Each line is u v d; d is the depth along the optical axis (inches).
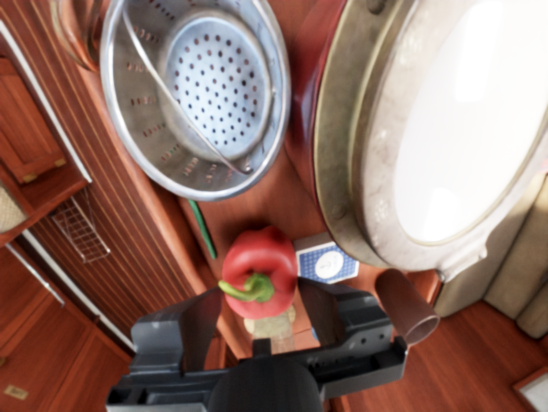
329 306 4.48
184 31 4.85
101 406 40.90
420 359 43.16
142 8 3.31
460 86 2.57
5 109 19.78
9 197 18.30
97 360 43.39
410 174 3.15
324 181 3.58
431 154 3.03
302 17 5.22
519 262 37.30
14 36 20.95
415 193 3.36
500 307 43.67
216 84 5.60
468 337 43.11
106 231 37.28
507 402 32.01
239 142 6.51
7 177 18.94
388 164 2.83
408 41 2.09
